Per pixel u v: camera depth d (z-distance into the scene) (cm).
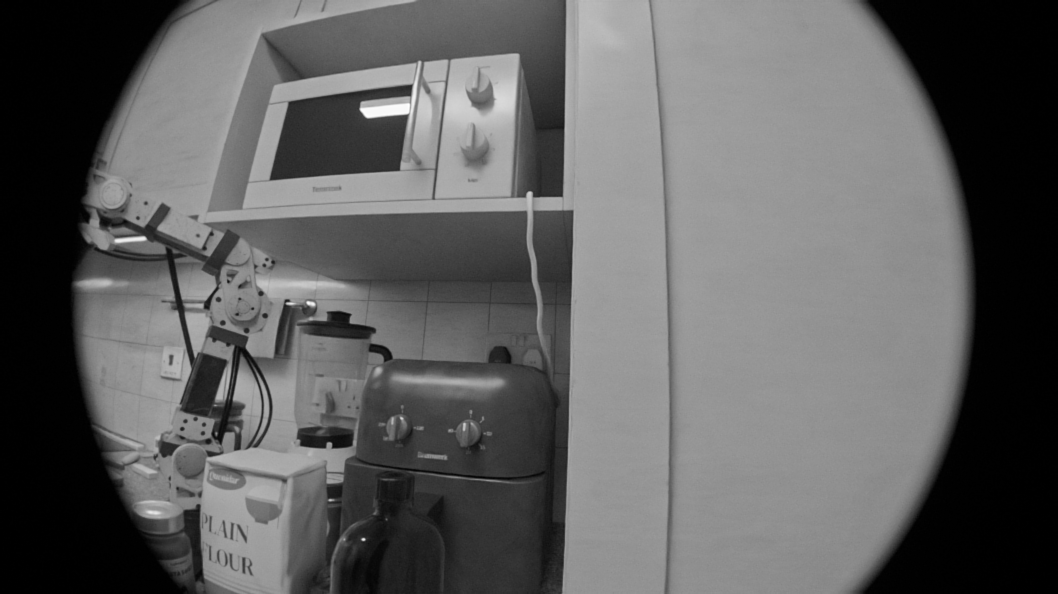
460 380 49.4
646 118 29.8
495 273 81.5
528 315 86.3
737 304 26.7
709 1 32.1
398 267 80.3
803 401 24.8
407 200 55.4
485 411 47.3
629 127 29.9
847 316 25.4
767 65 30.0
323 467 40.6
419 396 49.0
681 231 28.3
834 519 22.9
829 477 23.5
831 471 23.6
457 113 57.0
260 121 67.2
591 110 30.6
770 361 25.7
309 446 66.6
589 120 30.5
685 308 27.2
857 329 25.1
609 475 25.1
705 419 25.6
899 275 25.3
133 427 96.7
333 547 51.1
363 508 47.1
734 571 23.3
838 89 28.7
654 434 25.2
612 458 25.3
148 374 99.1
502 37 67.2
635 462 25.1
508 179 53.6
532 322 85.9
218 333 52.8
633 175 29.0
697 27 31.7
